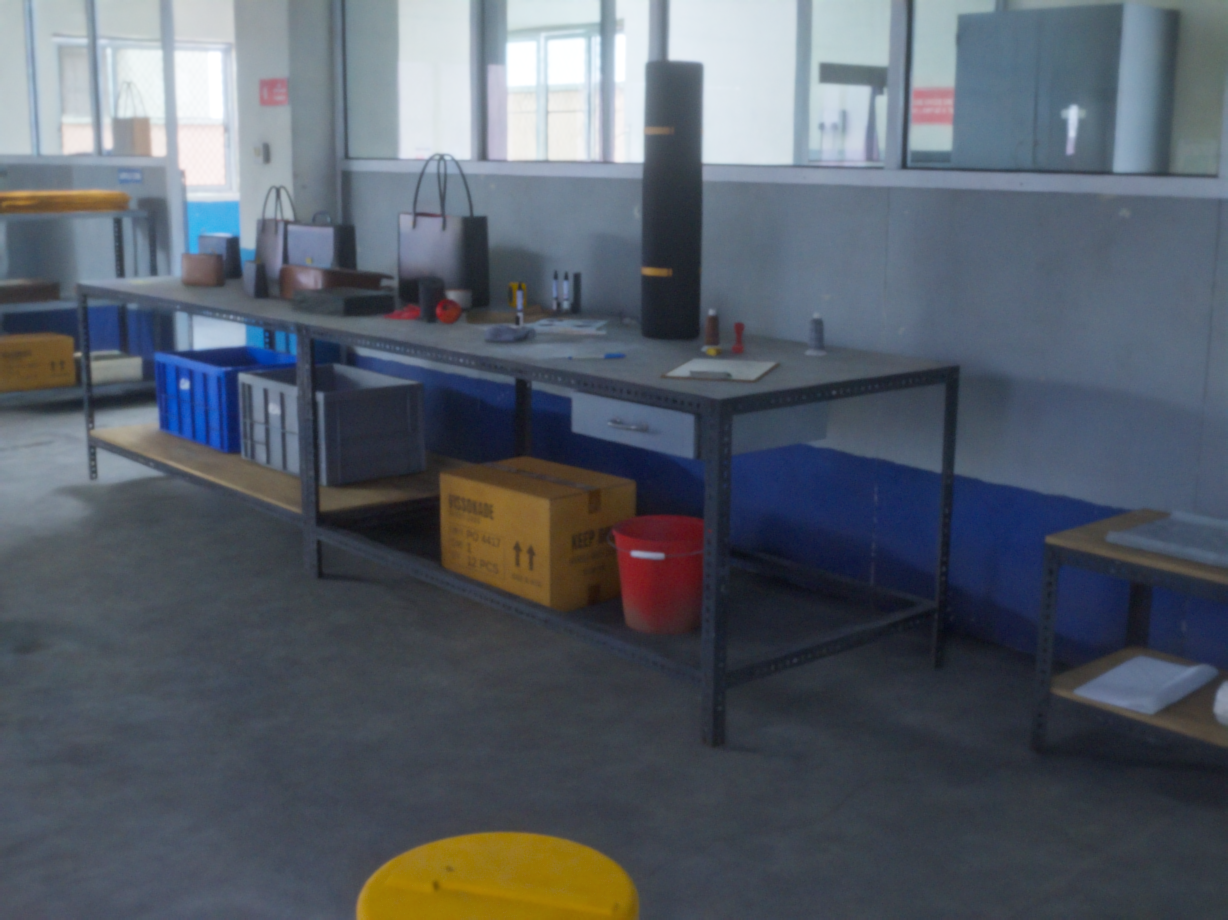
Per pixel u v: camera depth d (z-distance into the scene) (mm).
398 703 3628
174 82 7541
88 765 3239
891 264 4194
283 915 2614
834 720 3539
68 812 3007
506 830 2955
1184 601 3641
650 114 4043
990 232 3931
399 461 5205
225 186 12113
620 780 3195
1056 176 3752
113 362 7694
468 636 4131
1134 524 3369
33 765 3234
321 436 5016
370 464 5129
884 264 4213
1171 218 3538
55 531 5211
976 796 3122
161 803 3056
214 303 5057
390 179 6067
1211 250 3472
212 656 3947
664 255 4092
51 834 2909
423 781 3181
